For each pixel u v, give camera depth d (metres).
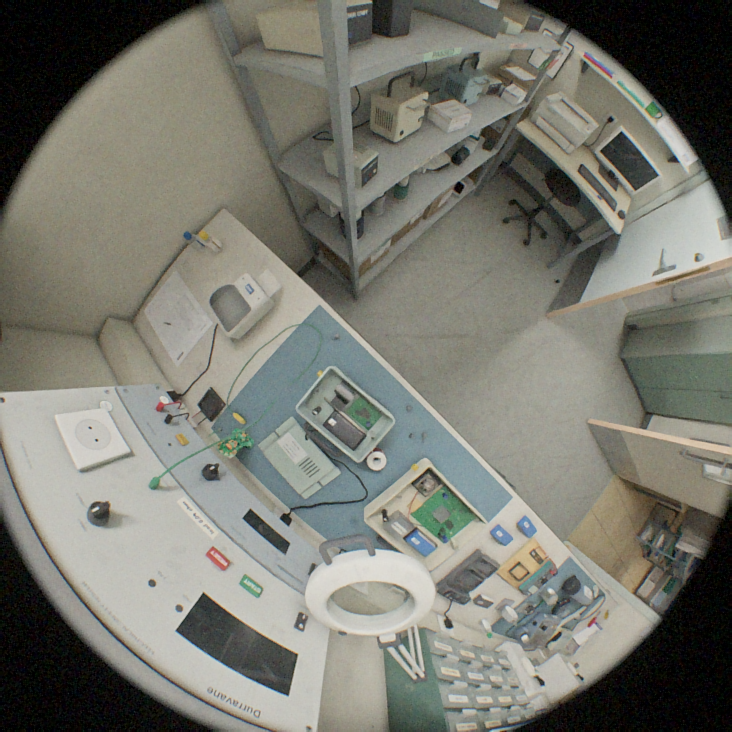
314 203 1.019
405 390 0.625
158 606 0.109
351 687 0.262
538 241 1.554
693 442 0.536
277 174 0.709
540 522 0.614
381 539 0.613
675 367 0.947
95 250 0.364
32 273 0.215
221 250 0.638
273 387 0.625
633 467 1.170
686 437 0.912
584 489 1.499
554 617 0.561
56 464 0.114
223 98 0.333
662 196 0.581
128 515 0.160
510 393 1.523
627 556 1.460
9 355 0.181
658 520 1.341
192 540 0.207
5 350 0.171
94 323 0.490
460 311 1.537
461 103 0.597
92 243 0.344
